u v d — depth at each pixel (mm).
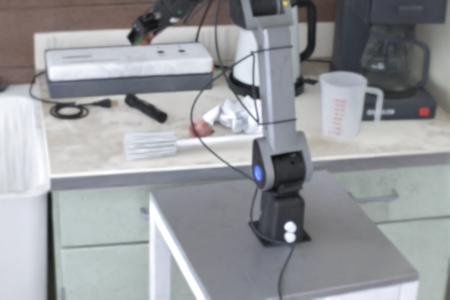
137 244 2067
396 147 2100
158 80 2300
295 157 1738
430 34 2404
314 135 2138
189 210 1858
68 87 2255
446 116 2258
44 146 2106
